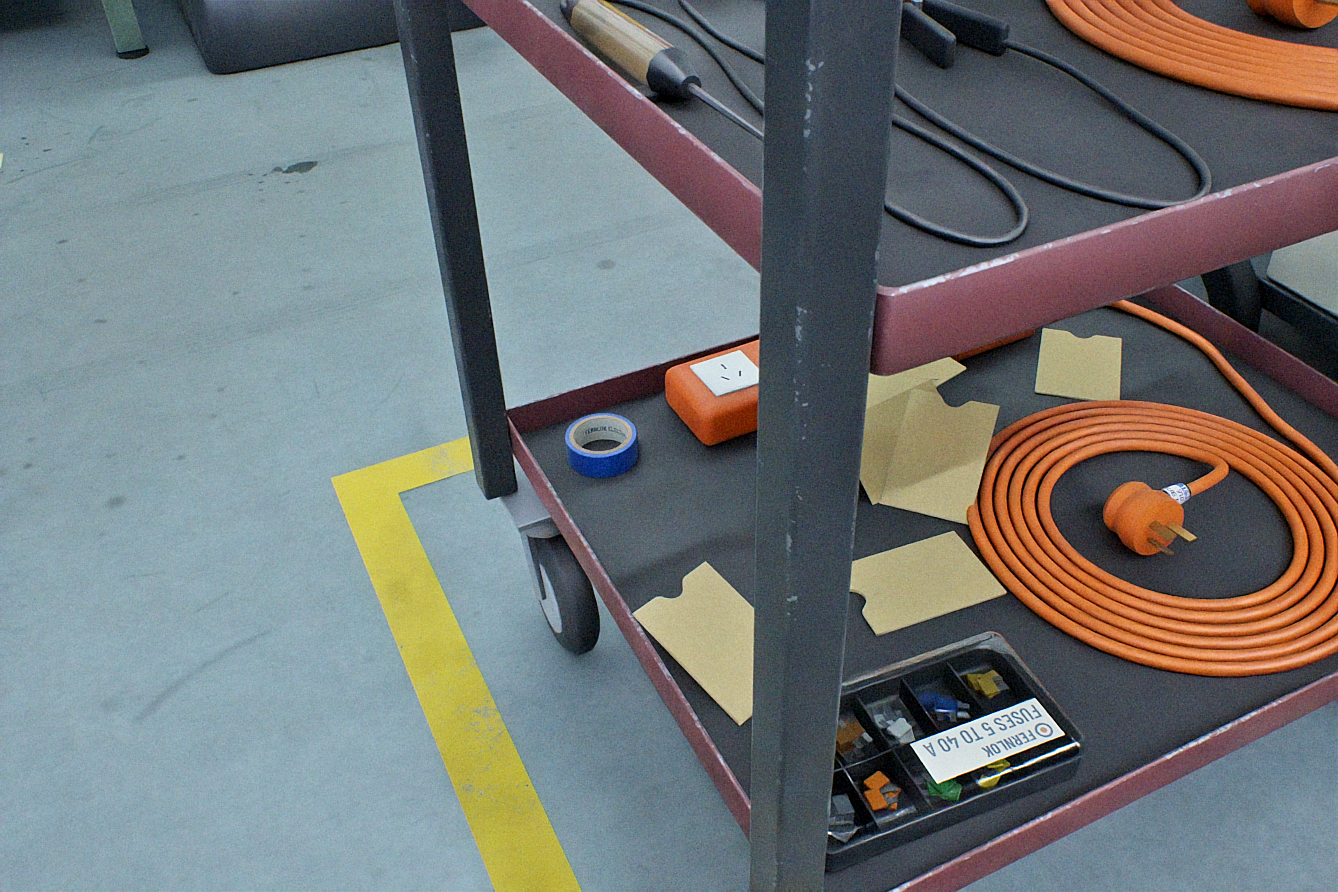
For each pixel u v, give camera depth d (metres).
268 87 1.858
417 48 0.649
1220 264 0.383
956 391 0.883
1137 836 0.775
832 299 0.316
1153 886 0.747
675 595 0.727
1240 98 0.479
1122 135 0.455
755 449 0.836
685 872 0.765
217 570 1.002
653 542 0.765
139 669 0.917
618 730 0.856
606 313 1.302
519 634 0.933
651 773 0.826
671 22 0.569
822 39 0.270
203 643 0.937
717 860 0.772
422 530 1.033
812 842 0.479
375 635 0.937
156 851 0.791
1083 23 0.533
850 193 0.298
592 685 0.890
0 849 0.796
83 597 0.982
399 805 0.813
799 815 0.462
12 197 1.580
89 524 1.054
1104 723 0.641
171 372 1.239
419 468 1.100
